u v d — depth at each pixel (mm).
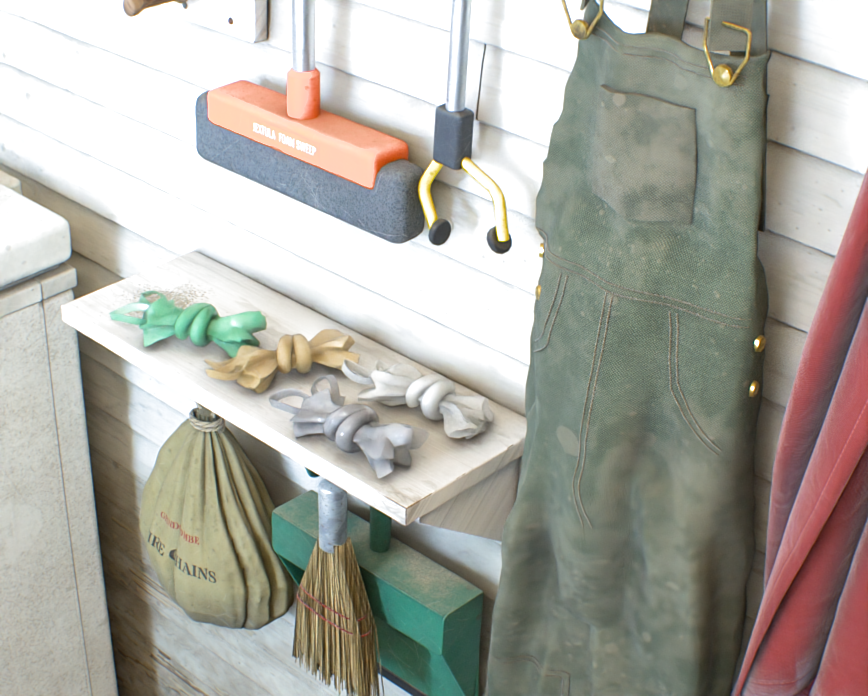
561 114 1232
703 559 1269
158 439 2030
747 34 1062
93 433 2149
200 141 1617
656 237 1187
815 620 1140
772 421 1328
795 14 1166
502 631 1430
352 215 1492
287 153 1521
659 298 1193
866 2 1122
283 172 1541
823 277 1240
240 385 1563
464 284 1532
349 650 1660
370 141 1467
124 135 1845
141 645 2291
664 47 1133
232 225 1763
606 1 1293
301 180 1526
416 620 1623
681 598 1286
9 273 1796
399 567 1658
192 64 1700
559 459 1297
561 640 1417
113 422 2107
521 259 1464
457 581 1642
